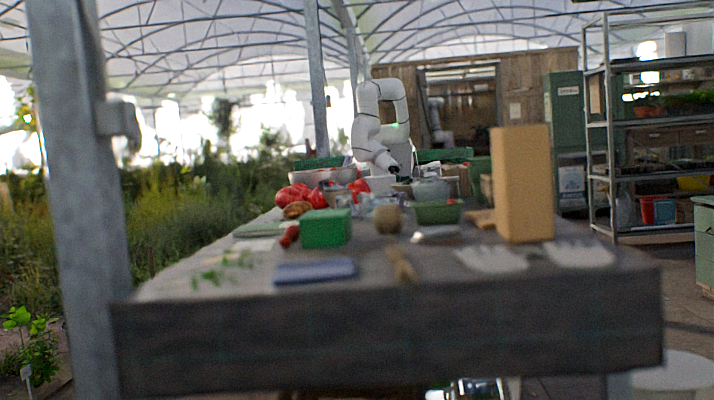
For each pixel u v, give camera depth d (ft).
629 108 23.322
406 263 3.763
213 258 4.766
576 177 22.012
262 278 3.892
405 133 8.419
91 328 4.065
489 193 6.191
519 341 3.384
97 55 4.024
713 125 21.235
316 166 10.519
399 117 8.296
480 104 37.797
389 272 3.769
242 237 5.788
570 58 29.661
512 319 3.377
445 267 3.769
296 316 3.448
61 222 4.005
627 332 3.348
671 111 16.179
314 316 3.442
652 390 5.334
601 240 4.176
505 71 29.904
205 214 17.941
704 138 21.391
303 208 6.836
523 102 29.998
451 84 37.983
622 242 17.400
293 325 3.452
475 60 29.935
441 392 4.329
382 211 5.220
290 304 3.451
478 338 3.396
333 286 3.484
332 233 4.872
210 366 3.513
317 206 7.421
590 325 3.352
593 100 16.977
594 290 3.337
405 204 7.283
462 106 37.713
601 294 3.336
